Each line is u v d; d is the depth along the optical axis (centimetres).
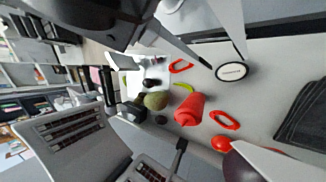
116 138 39.5
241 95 23.7
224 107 26.8
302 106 17.7
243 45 7.2
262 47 19.0
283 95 19.8
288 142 20.5
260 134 24.5
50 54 302.2
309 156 21.0
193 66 27.4
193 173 52.0
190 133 36.7
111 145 36.6
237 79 20.9
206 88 27.6
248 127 25.4
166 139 37.6
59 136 27.6
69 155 28.4
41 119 23.3
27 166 51.5
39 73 166.8
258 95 22.0
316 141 17.3
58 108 203.1
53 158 26.1
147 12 5.4
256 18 28.5
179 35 43.3
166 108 38.8
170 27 42.4
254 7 28.0
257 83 21.3
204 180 49.0
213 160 29.8
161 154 62.6
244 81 22.4
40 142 24.5
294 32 45.7
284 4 25.1
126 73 44.6
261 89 21.3
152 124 47.2
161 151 64.9
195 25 37.2
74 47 230.5
